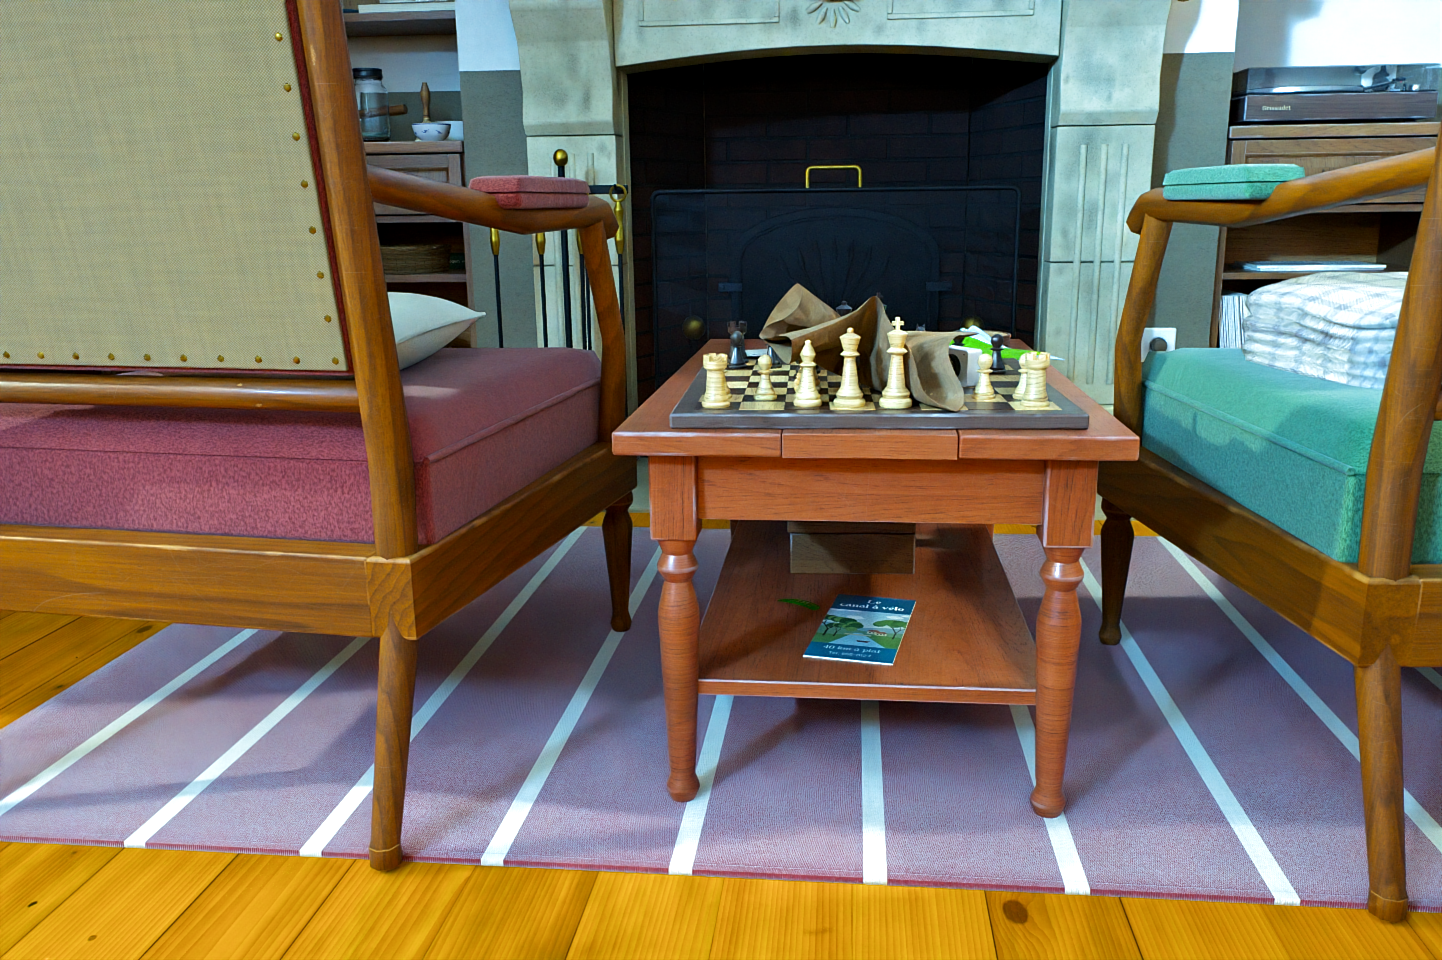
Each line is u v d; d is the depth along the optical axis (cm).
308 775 129.9
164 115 99.1
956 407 110.2
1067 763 130.5
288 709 147.1
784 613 139.9
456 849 114.6
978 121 299.4
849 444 107.5
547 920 104.1
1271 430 118.0
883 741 136.3
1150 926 102.2
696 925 103.1
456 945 100.7
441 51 315.6
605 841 115.6
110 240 104.8
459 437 119.1
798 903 106.1
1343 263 278.2
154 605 116.3
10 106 101.8
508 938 101.6
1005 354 158.0
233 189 100.3
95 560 116.5
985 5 248.5
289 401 107.7
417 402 117.9
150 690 153.4
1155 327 269.9
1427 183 92.7
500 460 128.9
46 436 120.5
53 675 160.6
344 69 95.6
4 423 121.8
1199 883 107.3
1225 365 138.3
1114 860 111.2
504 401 131.8
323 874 111.7
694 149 307.9
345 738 138.8
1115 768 129.2
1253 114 260.0
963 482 111.7
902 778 127.5
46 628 178.8
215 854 115.4
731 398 118.3
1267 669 155.8
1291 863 110.4
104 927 103.9
